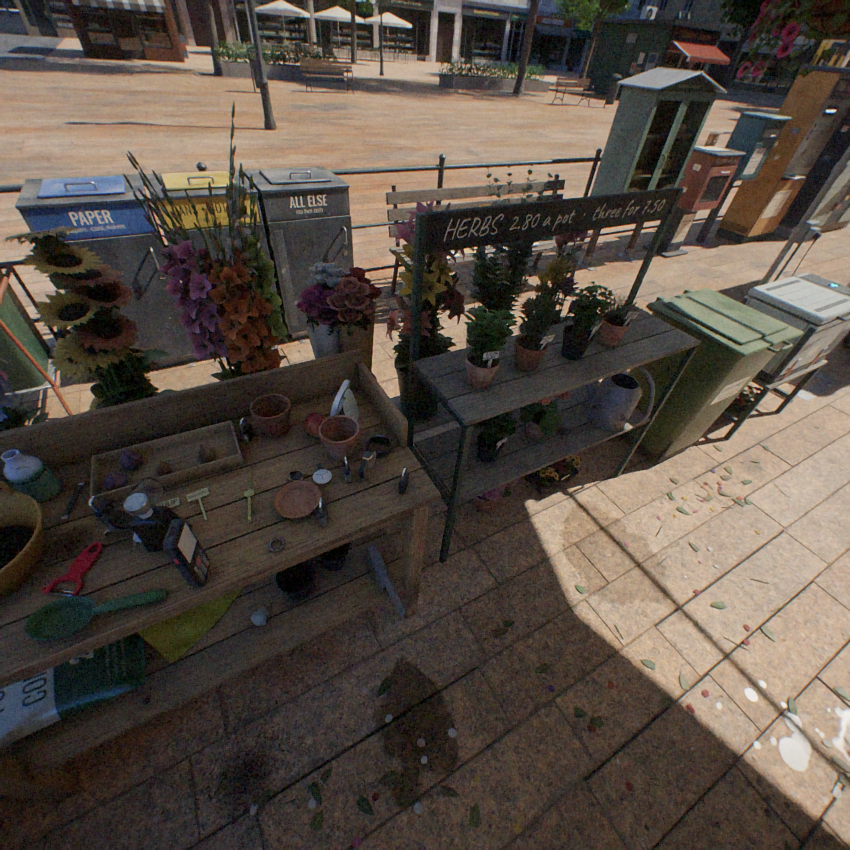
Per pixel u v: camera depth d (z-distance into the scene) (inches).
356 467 44.89
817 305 82.00
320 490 42.34
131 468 41.58
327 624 53.47
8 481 40.57
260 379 47.02
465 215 46.28
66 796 46.60
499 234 50.20
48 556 35.34
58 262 37.03
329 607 55.06
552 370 56.81
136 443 44.60
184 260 41.77
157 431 44.90
